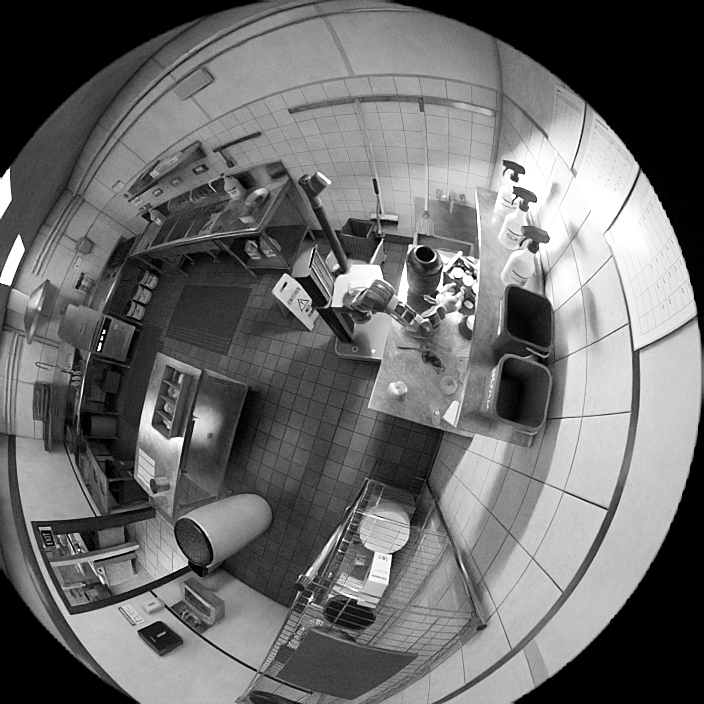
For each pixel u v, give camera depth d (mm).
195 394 1566
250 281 2772
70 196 1358
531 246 384
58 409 2376
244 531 1615
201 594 1344
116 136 759
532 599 158
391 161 1257
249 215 1602
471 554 514
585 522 154
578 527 165
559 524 222
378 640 636
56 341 2201
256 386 2453
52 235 1419
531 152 354
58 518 1106
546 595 132
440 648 272
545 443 391
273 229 2478
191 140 1175
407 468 1863
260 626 1424
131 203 2113
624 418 141
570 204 256
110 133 638
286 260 2304
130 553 2651
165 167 1315
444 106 605
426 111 703
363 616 677
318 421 2179
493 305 575
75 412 2682
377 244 2019
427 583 685
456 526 747
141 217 2533
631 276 109
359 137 1105
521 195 368
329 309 1362
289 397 2311
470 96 431
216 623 1250
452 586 489
